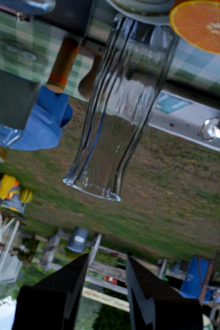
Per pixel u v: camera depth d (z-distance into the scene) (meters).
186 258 10.920
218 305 14.779
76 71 0.848
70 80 0.897
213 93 0.755
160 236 8.858
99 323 15.497
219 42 0.416
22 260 19.780
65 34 0.731
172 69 0.724
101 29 0.681
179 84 0.764
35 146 1.612
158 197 5.775
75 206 8.923
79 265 0.267
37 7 0.523
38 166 6.404
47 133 1.516
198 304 0.218
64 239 18.768
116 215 8.241
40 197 9.364
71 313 0.257
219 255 8.452
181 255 10.837
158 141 3.738
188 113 0.858
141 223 8.122
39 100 1.423
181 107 0.832
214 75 0.699
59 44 0.770
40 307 0.212
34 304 0.213
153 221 7.548
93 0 0.600
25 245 19.821
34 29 0.749
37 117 1.407
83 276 0.273
